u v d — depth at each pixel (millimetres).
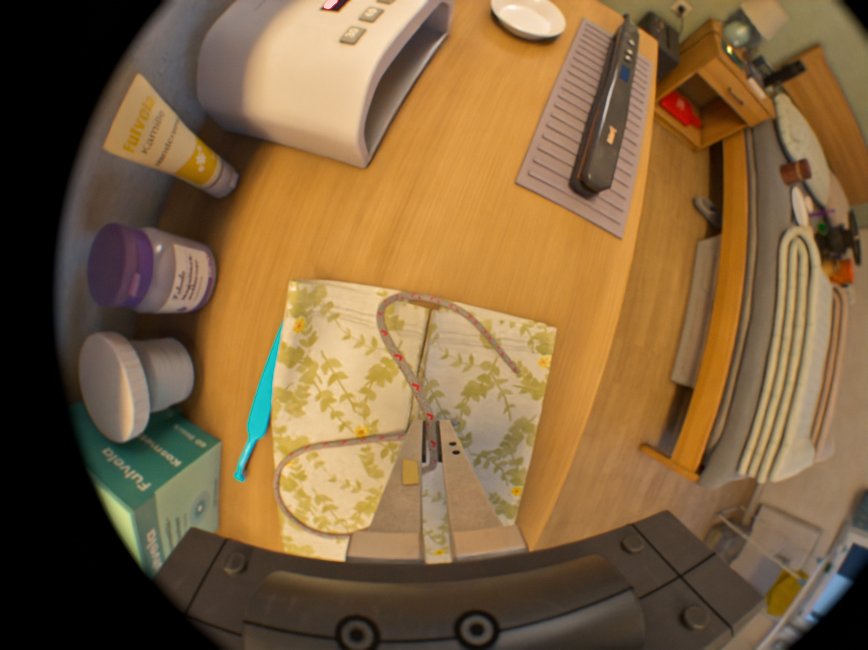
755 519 1450
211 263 158
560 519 1080
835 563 683
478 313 225
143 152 75
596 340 258
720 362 964
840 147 898
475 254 228
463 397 218
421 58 209
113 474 54
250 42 103
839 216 1001
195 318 159
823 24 434
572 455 250
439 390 212
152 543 57
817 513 1032
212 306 165
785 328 758
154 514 68
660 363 1234
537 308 242
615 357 1157
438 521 208
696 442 930
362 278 203
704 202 1332
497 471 225
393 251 210
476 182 229
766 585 1010
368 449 196
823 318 844
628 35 245
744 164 1032
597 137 221
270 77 121
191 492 112
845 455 1037
